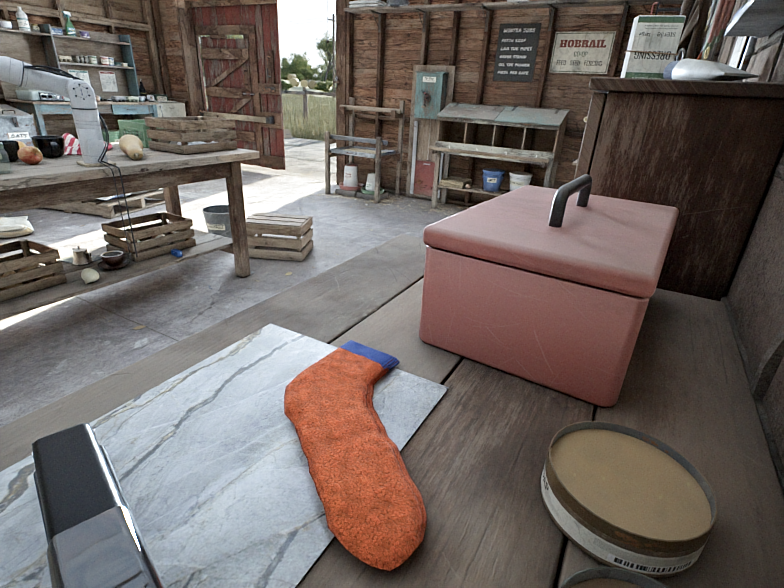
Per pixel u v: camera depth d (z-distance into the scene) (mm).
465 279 453
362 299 612
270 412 389
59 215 3935
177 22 6337
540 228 472
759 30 874
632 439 344
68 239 3376
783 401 401
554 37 4176
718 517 316
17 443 344
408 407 404
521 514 309
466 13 4474
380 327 543
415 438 372
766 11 707
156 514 292
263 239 3148
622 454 330
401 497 297
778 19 762
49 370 1878
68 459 260
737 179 640
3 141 1953
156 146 2445
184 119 2618
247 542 277
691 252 698
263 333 511
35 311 2335
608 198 641
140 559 189
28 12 5198
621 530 263
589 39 4047
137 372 435
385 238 3806
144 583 179
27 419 368
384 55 5031
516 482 335
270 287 2764
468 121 4383
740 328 583
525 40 4293
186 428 365
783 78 721
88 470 249
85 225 3711
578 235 455
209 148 2500
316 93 13842
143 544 199
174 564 262
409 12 4739
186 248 2681
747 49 1040
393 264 743
